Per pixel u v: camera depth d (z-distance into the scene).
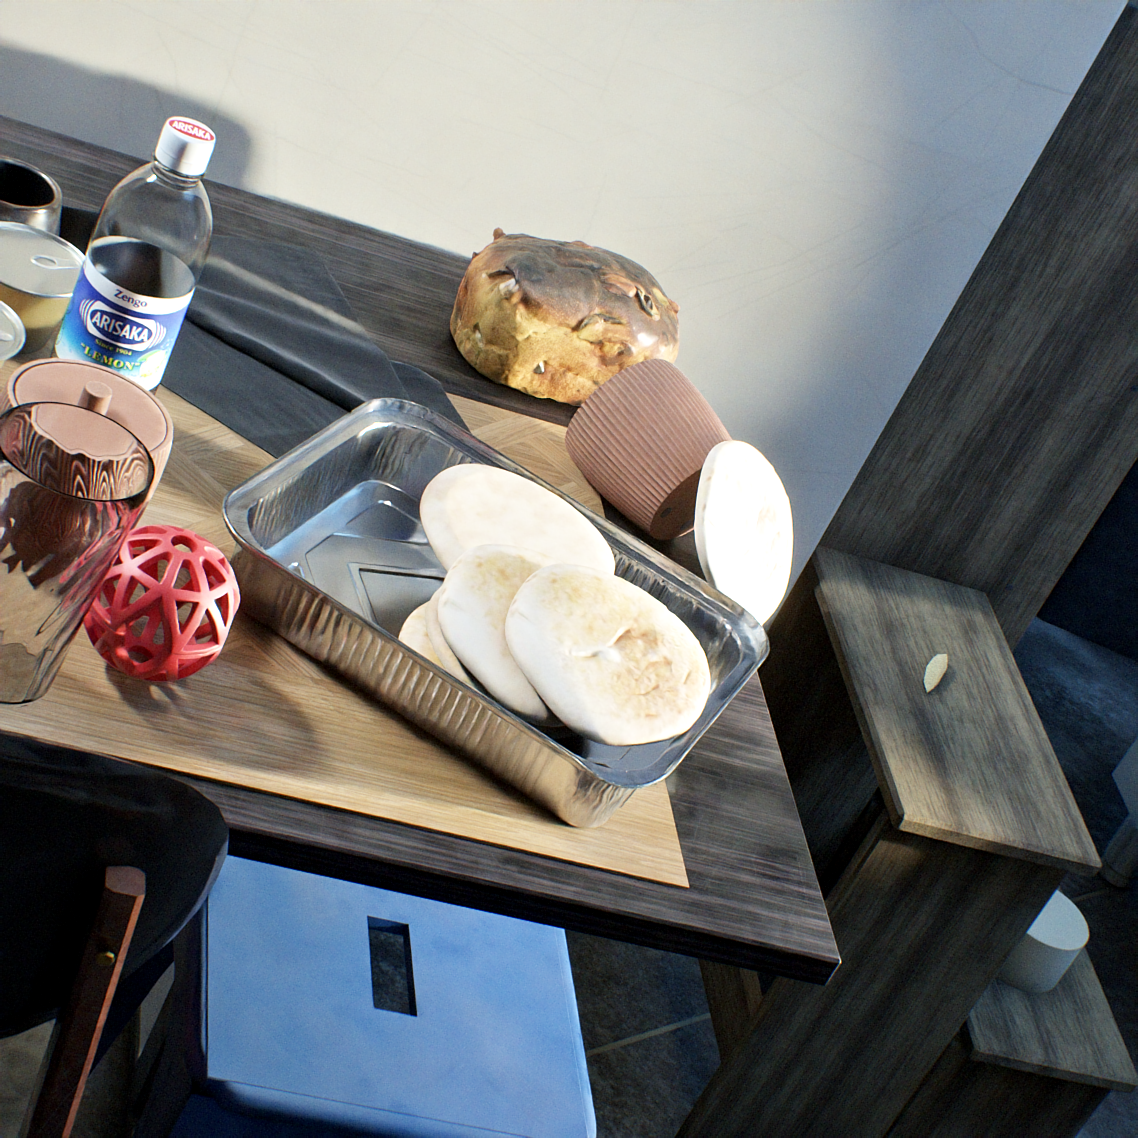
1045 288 2.226
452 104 1.974
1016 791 2.146
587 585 1.492
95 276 1.496
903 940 2.163
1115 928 2.923
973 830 2.068
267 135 1.971
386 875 1.359
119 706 1.361
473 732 1.437
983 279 2.212
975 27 1.988
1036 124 2.048
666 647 1.489
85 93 1.931
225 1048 1.565
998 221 2.100
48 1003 1.265
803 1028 2.216
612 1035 2.410
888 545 2.382
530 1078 1.655
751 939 1.426
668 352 1.859
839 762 2.488
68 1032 1.247
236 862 1.710
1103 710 3.344
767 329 2.138
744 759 1.574
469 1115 1.604
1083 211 2.182
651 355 1.844
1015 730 2.230
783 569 1.736
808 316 2.135
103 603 1.430
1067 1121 2.339
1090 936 2.888
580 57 1.963
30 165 1.676
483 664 1.443
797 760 2.480
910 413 2.291
